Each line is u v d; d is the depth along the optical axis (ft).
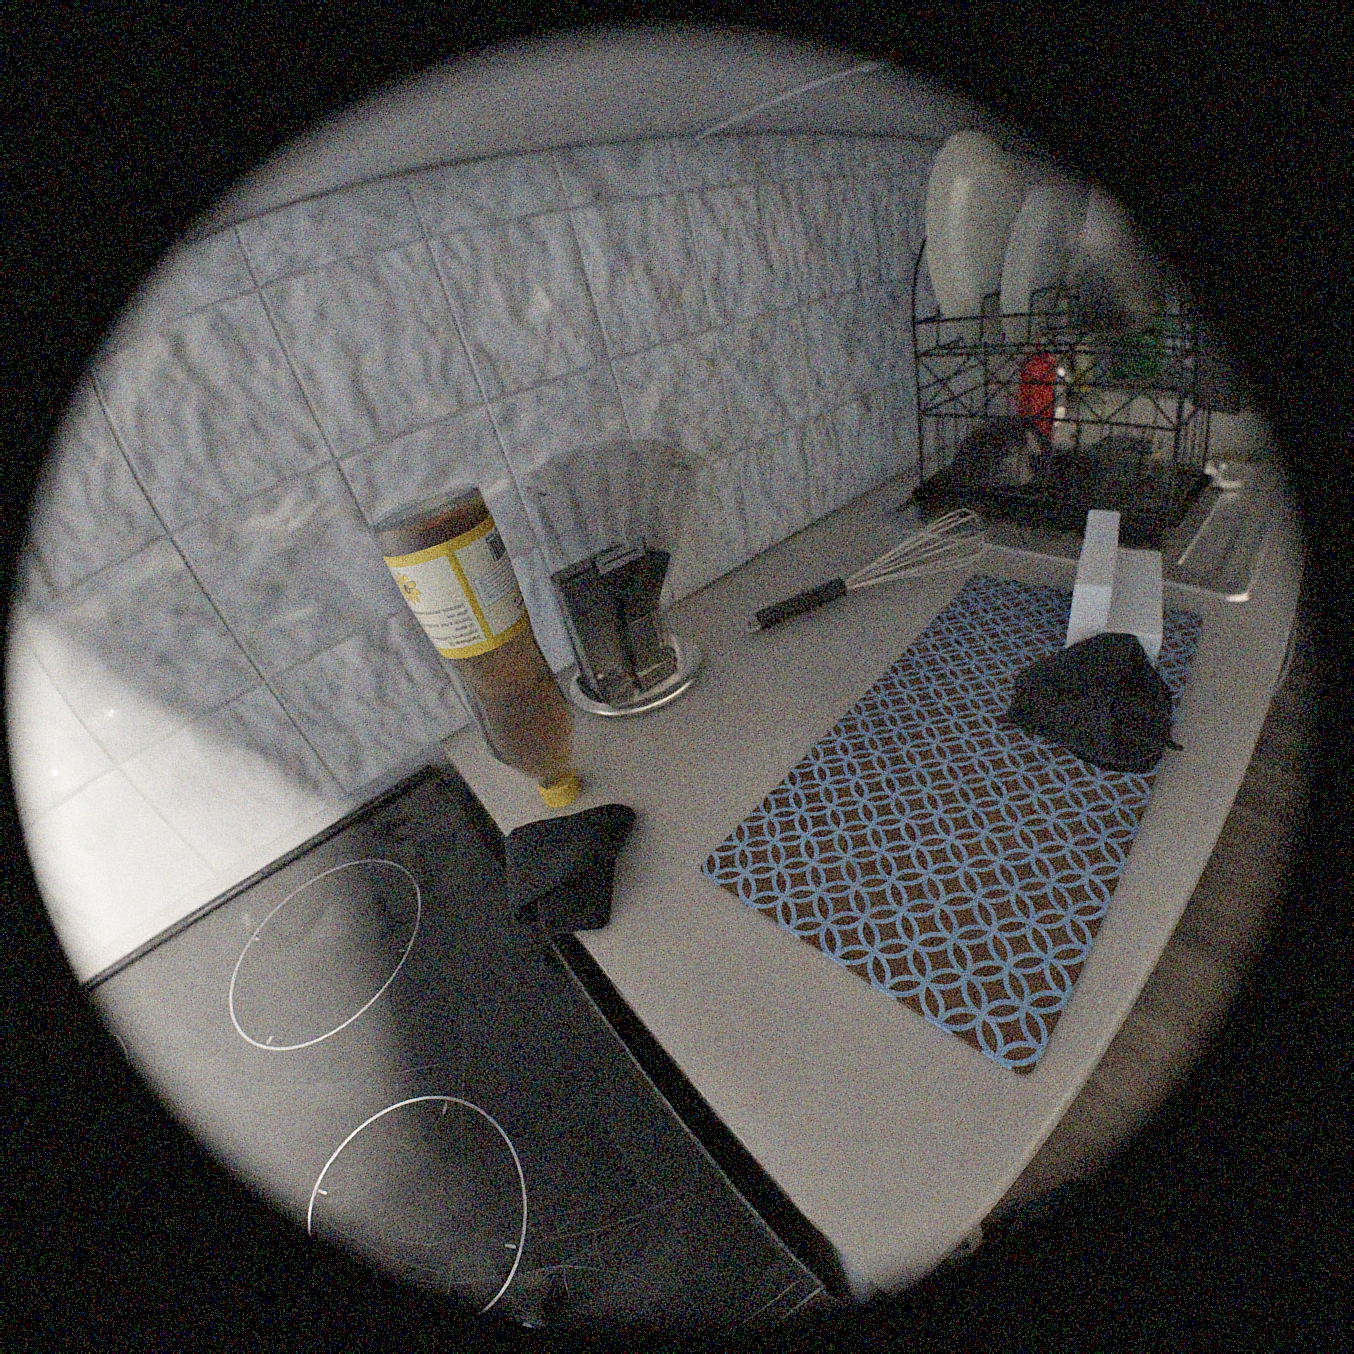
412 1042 1.179
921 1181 0.744
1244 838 3.706
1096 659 1.345
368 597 1.752
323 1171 0.962
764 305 2.257
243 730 1.646
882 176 2.391
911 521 2.591
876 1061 0.908
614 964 1.184
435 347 1.624
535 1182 0.905
